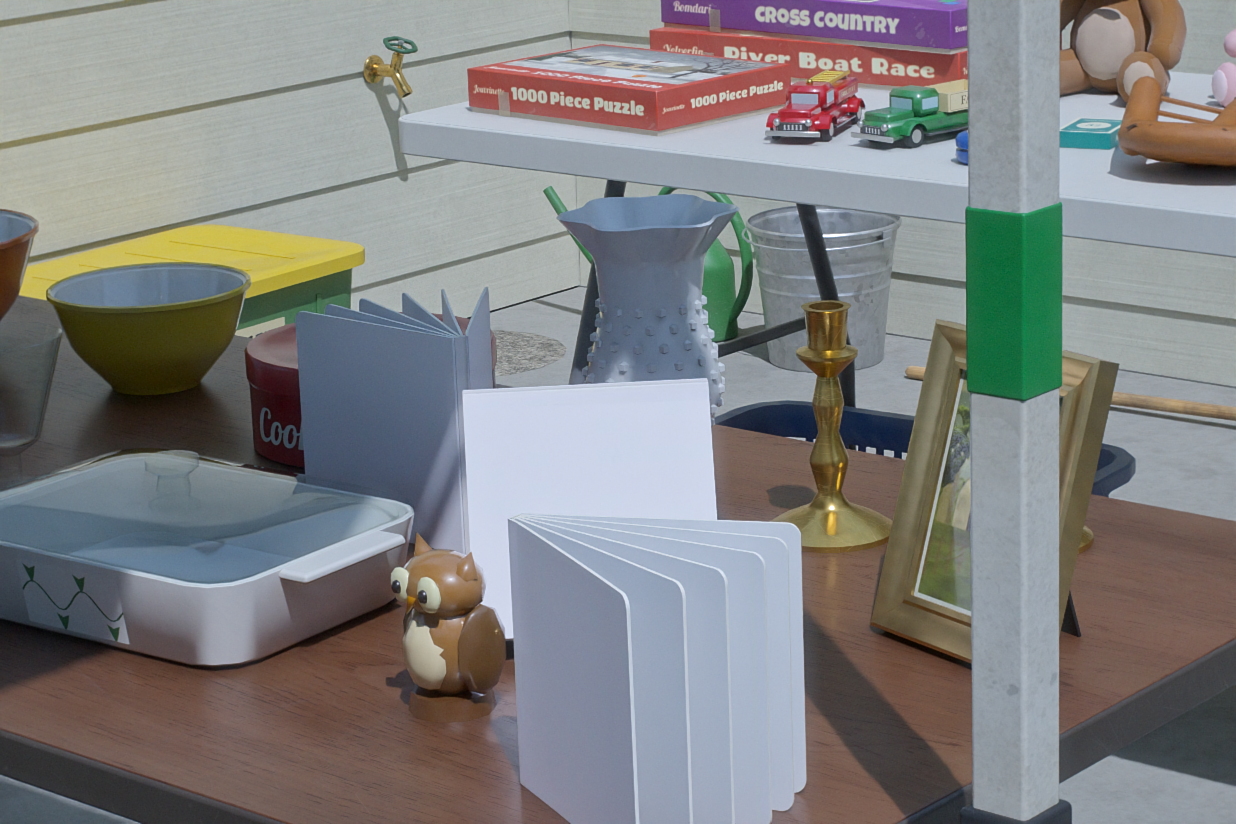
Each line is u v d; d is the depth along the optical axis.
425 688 1.788
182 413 2.483
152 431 2.433
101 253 5.182
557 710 1.624
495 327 5.918
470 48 5.902
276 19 5.513
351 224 5.731
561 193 6.168
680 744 1.556
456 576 1.763
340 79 5.659
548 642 1.622
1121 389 5.301
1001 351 1.432
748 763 1.608
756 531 1.626
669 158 3.556
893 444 4.166
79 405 2.520
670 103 3.644
